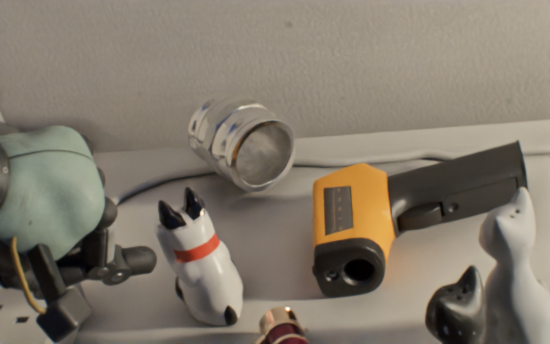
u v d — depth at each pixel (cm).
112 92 102.4
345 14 93.6
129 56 99.7
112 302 85.8
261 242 87.5
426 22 92.8
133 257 77.5
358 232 79.4
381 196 82.4
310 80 98.1
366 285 80.1
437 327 63.3
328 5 93.4
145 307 84.6
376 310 79.3
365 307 79.8
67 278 71.1
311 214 88.8
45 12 98.4
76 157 66.5
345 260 78.8
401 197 82.4
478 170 82.7
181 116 102.7
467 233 83.4
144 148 105.7
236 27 96.1
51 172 65.2
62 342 81.2
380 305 79.6
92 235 68.4
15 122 106.3
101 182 68.8
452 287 64.2
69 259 71.3
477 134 92.3
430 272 81.1
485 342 73.9
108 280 77.2
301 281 83.2
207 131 90.2
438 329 63.4
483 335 75.5
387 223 81.4
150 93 101.7
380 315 78.9
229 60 98.2
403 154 91.2
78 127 105.4
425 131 94.0
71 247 67.4
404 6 92.3
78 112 104.4
